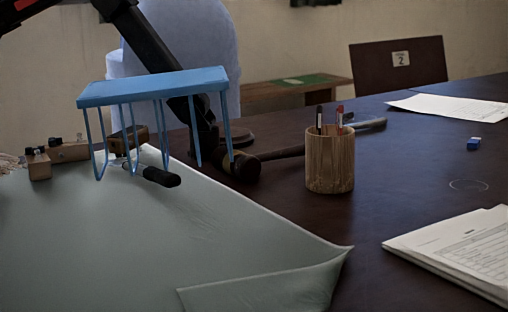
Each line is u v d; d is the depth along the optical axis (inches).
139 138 54.47
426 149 54.08
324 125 46.85
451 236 36.24
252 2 148.32
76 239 38.91
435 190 45.00
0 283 33.93
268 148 55.68
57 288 33.24
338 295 31.81
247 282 33.10
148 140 55.51
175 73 48.95
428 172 48.61
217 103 88.25
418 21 175.73
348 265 34.78
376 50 92.34
